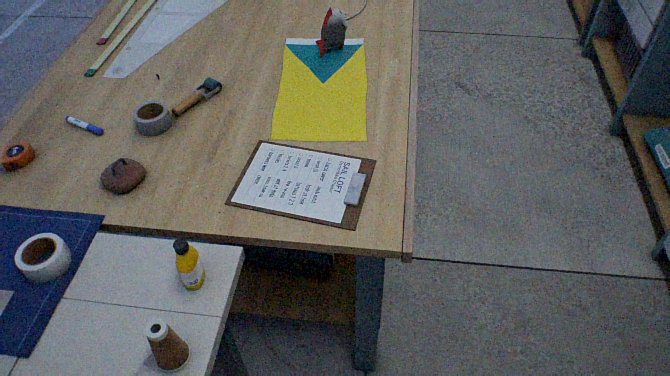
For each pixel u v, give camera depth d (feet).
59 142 4.476
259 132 4.488
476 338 5.888
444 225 7.018
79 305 3.362
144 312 3.318
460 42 10.095
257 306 5.465
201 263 3.406
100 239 3.733
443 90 9.056
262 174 4.119
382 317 6.106
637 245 6.696
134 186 4.033
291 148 4.316
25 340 3.181
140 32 5.697
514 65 9.526
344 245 3.643
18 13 11.490
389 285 6.402
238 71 5.124
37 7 11.637
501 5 11.065
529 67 9.473
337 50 5.326
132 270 3.542
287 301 5.497
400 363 5.713
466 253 6.695
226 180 4.105
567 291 6.265
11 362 3.085
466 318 6.064
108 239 3.731
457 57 9.743
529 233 6.885
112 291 3.431
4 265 3.590
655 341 5.778
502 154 7.926
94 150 4.391
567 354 5.717
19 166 4.242
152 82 5.042
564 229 6.912
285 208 3.871
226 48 5.417
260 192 3.988
